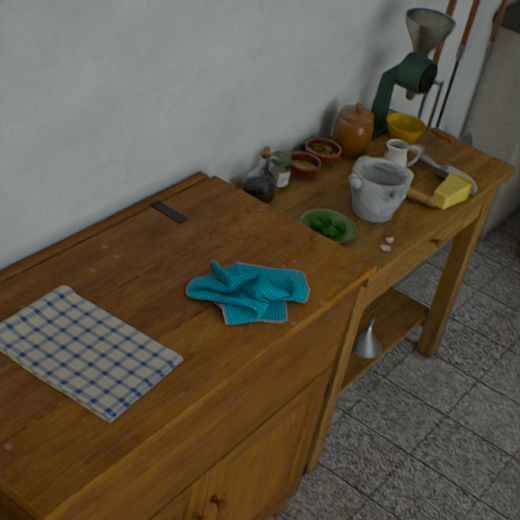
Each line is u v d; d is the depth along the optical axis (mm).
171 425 1785
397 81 2958
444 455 3114
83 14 1892
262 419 2252
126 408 1781
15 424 1712
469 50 3685
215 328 2011
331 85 2892
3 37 1753
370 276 2462
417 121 3094
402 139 3031
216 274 2130
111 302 2025
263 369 2085
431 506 2932
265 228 2346
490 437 3217
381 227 2660
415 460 3075
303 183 2784
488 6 3624
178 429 1873
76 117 2019
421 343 3487
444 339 3600
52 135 1985
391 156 2857
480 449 3163
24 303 1978
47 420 1731
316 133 2966
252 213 2390
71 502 1610
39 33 1821
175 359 1904
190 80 2286
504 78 3854
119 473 1755
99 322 1958
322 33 2695
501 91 3883
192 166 2477
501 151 3987
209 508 2241
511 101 3874
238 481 2318
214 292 2087
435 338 3439
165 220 2304
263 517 2612
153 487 1922
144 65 2120
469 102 3970
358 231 2624
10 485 1604
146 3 2028
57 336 1905
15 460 1647
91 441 1708
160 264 2160
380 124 3096
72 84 1961
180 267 2162
